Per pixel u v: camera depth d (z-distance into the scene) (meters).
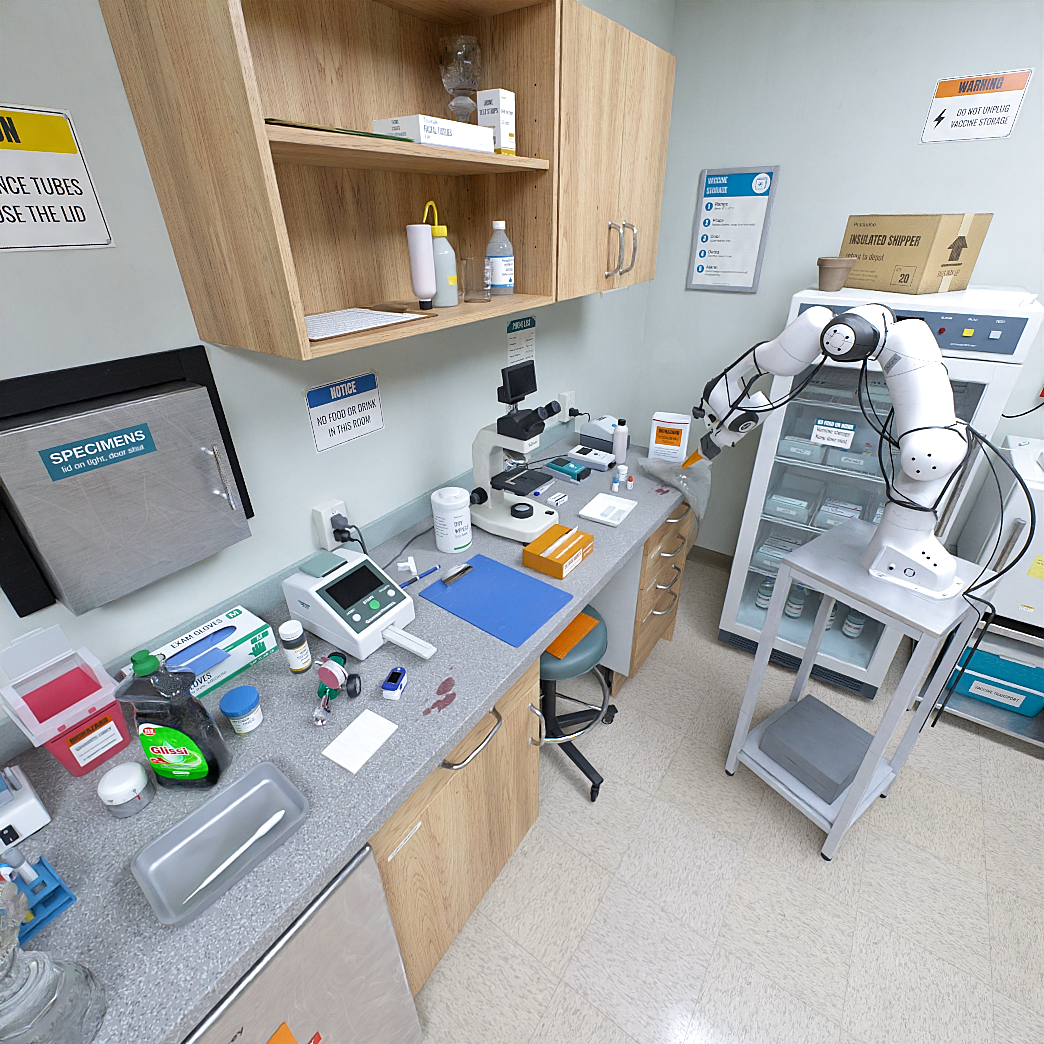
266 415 1.162
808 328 1.314
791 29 1.918
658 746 1.989
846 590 1.322
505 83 1.216
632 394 2.777
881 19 1.783
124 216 0.869
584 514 1.642
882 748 1.367
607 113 1.348
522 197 1.304
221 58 0.683
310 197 1.090
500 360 1.786
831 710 1.816
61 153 0.787
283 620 1.248
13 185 0.755
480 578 1.378
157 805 0.855
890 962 1.408
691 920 1.497
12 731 0.921
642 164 1.564
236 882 0.748
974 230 1.636
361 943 0.907
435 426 1.613
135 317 0.918
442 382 1.585
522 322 1.827
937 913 1.505
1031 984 1.365
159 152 0.840
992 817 1.742
